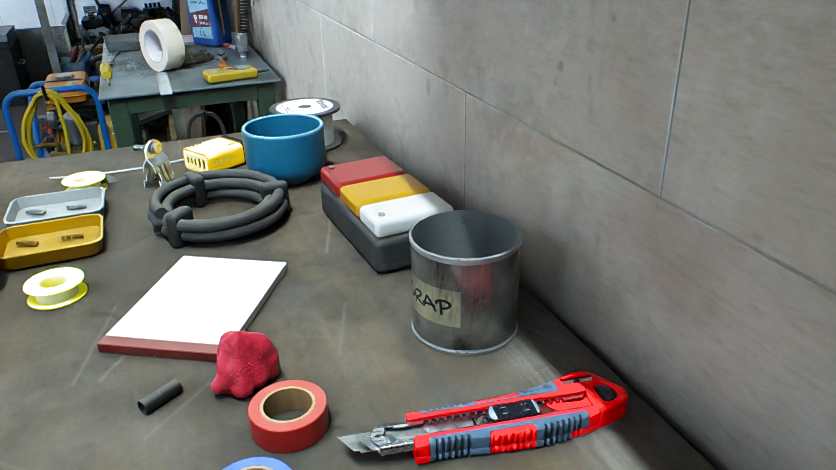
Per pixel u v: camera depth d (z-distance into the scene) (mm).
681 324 451
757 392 399
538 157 586
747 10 358
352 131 1046
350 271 655
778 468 395
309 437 443
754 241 381
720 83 383
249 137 814
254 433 446
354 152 959
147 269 666
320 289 626
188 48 1787
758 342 392
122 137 1550
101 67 1672
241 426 465
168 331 555
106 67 1658
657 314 473
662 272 460
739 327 403
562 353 532
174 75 1665
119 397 495
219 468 431
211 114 1553
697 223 421
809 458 373
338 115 1209
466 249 586
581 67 504
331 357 533
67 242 715
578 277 560
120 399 493
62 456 443
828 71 321
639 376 506
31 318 591
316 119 868
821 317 349
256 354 488
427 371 515
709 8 381
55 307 603
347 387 500
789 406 379
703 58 392
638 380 508
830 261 338
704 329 432
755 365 397
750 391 404
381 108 970
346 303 603
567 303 584
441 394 491
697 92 401
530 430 433
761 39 353
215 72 1578
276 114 886
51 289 604
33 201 793
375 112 1001
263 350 490
